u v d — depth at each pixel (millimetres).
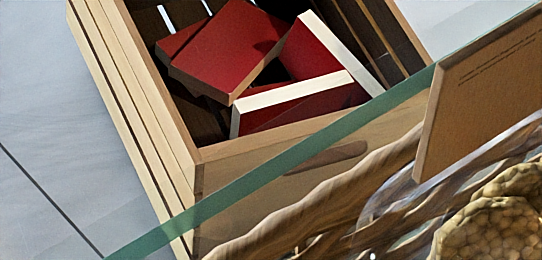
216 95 2369
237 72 2381
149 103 2161
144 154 2259
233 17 2457
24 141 2412
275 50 2437
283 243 551
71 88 2491
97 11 2306
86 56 2443
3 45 2542
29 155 2395
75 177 2373
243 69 2386
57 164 2387
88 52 2423
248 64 2393
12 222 2309
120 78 2282
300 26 2337
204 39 2423
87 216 2326
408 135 586
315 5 2501
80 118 2451
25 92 2478
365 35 2330
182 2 2547
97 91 2490
